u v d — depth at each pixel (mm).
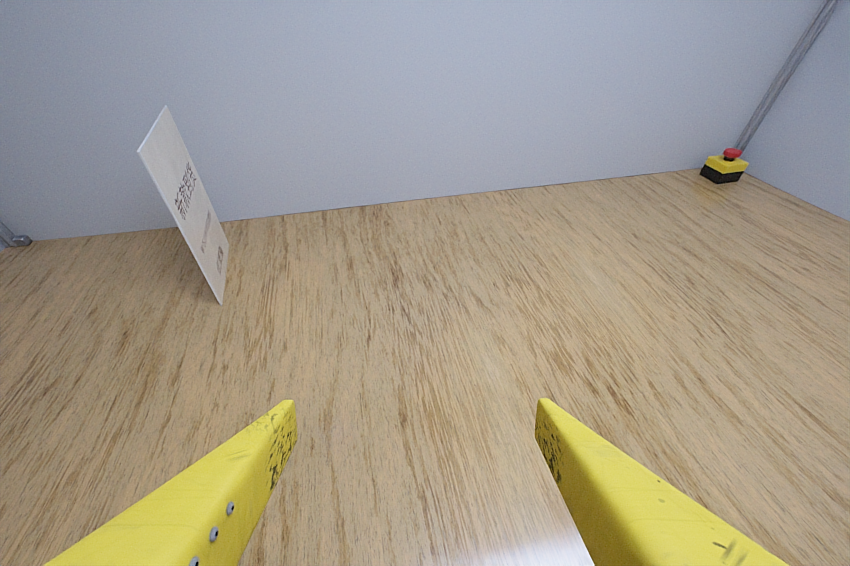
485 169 996
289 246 857
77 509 463
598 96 930
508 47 813
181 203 622
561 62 857
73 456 509
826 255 824
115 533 72
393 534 437
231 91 757
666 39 877
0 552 436
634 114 983
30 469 499
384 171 939
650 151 1071
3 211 821
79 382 593
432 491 471
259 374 601
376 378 595
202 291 746
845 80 900
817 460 503
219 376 598
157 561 67
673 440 519
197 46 701
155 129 587
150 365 615
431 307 711
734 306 711
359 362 618
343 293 741
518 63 839
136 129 767
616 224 921
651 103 973
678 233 891
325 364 615
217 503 80
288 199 933
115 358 626
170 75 721
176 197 607
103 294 741
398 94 828
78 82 704
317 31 723
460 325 678
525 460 499
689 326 674
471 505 459
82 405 564
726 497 468
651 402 562
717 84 981
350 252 839
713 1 848
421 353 632
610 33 841
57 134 749
